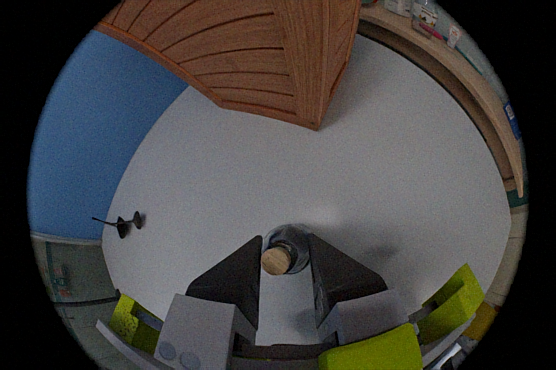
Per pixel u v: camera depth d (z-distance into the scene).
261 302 0.169
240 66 0.109
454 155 0.129
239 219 0.193
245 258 0.075
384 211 0.154
